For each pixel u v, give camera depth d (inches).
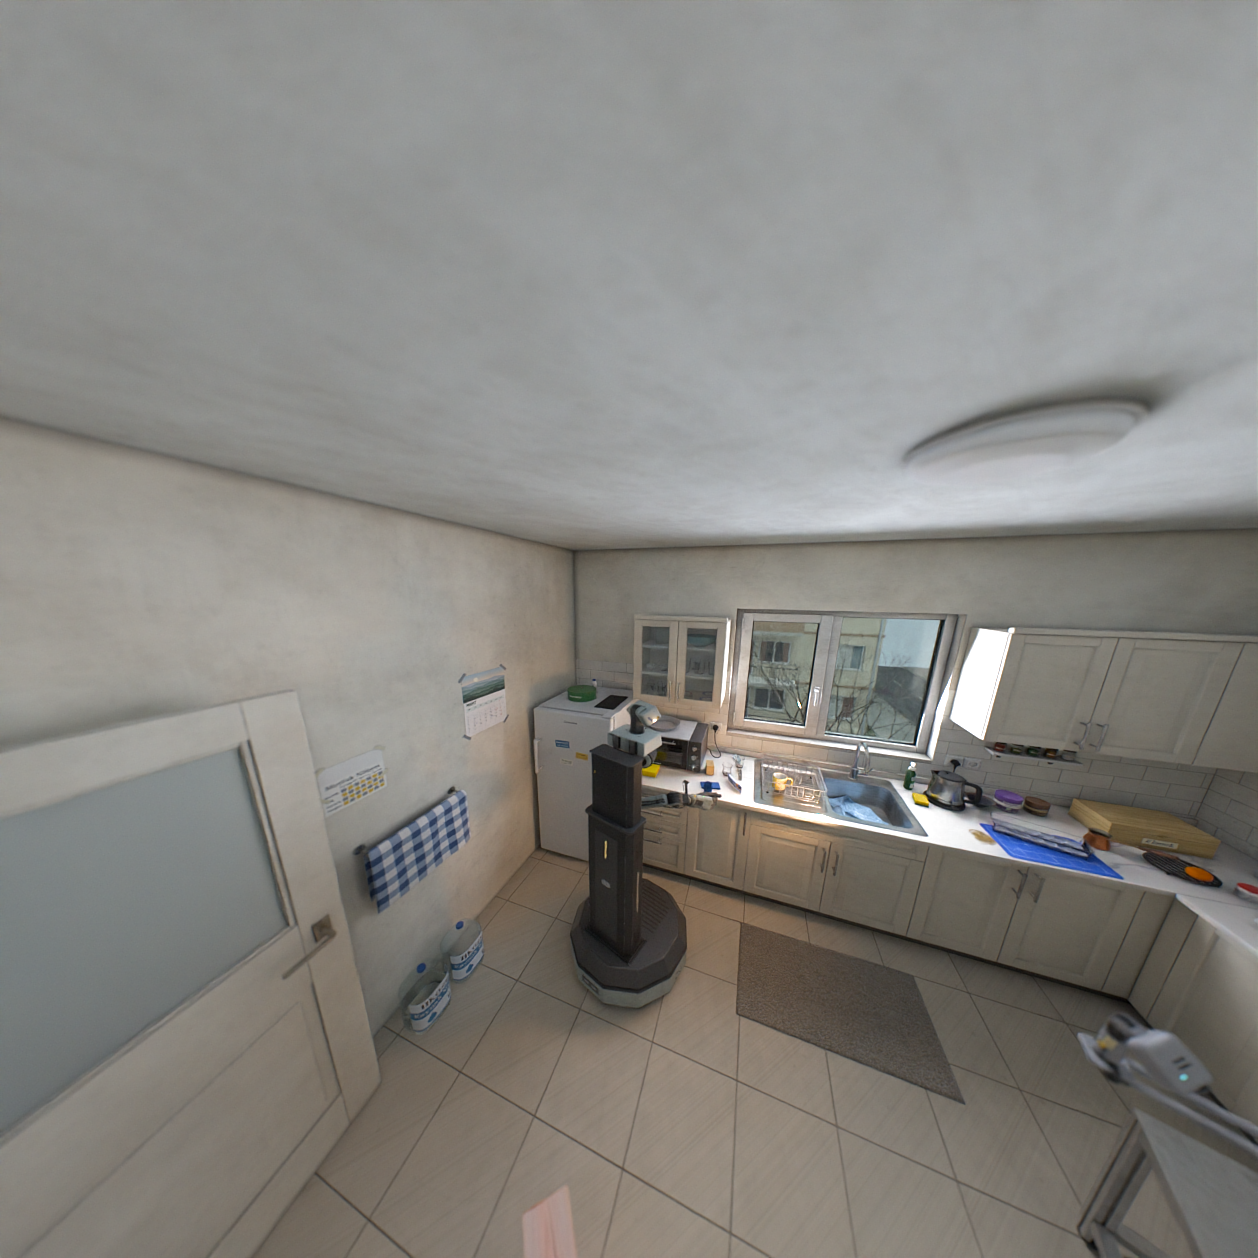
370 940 53.46
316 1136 42.19
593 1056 53.46
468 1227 38.99
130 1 6.98
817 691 86.84
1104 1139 45.82
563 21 7.17
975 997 61.87
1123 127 8.69
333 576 44.27
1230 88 8.00
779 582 83.79
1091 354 16.83
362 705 49.09
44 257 12.44
